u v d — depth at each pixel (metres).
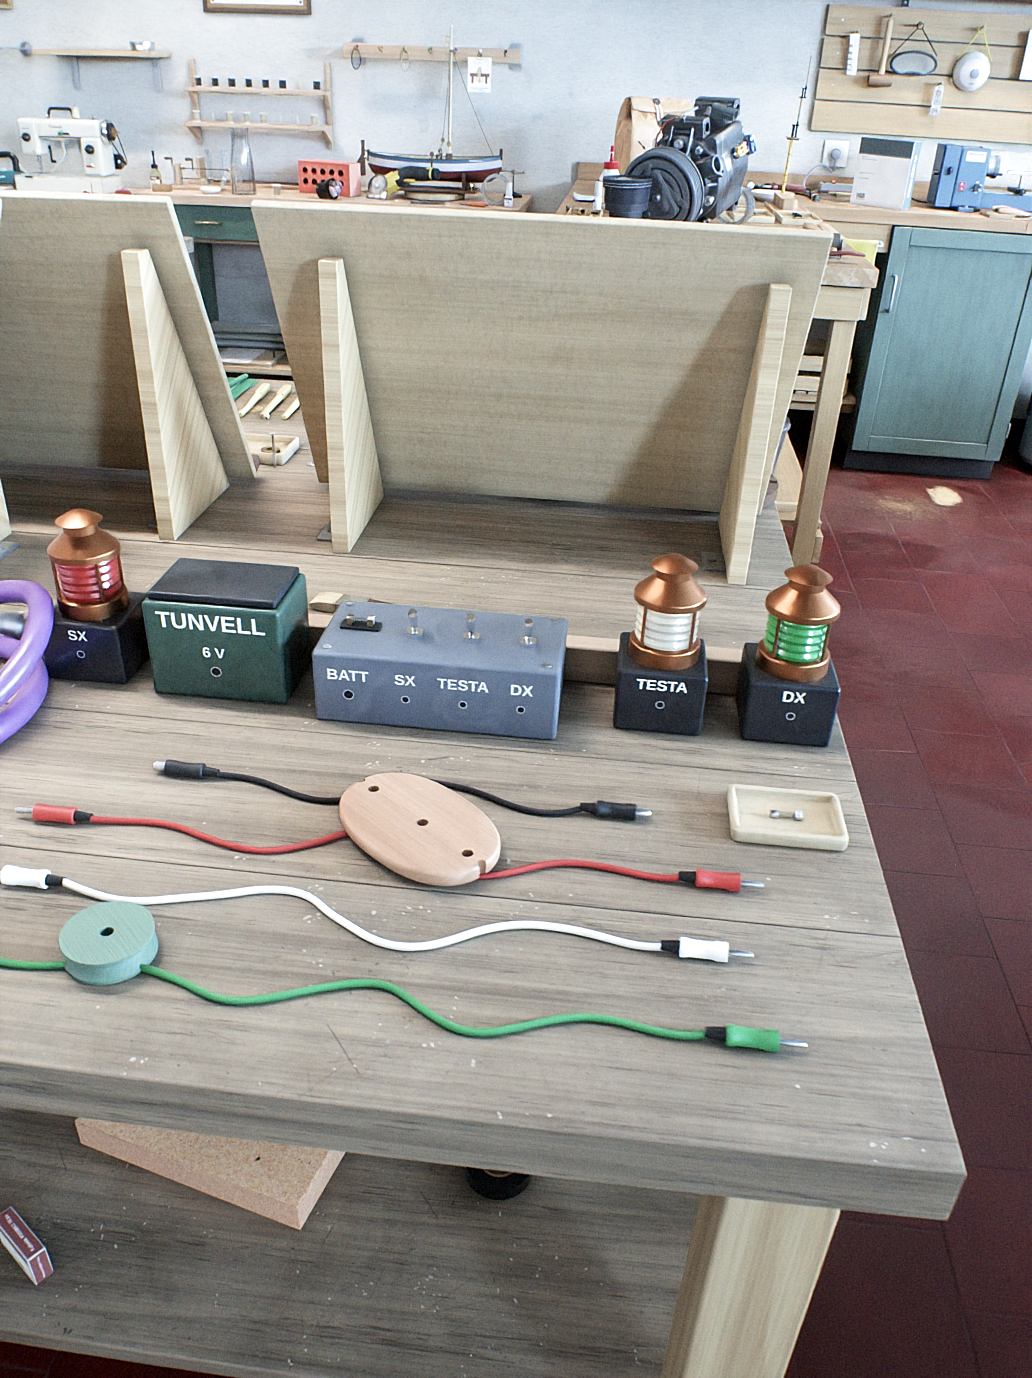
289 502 1.116
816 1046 0.517
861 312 2.348
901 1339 1.177
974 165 3.364
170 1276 0.869
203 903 0.588
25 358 1.036
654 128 3.265
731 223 2.801
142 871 0.609
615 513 1.123
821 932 0.586
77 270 0.938
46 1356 1.127
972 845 1.958
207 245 4.024
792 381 0.956
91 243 0.912
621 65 3.632
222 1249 0.891
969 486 3.706
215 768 0.686
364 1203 0.933
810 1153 0.465
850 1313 1.202
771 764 0.727
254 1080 0.488
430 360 0.983
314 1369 0.810
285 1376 0.810
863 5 3.449
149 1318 0.838
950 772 2.163
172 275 0.932
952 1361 1.157
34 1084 0.497
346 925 0.573
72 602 0.764
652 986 0.548
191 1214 0.917
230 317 4.219
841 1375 1.142
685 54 3.594
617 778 0.706
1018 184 3.405
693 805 0.684
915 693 2.436
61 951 0.533
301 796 0.671
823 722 0.736
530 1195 0.946
